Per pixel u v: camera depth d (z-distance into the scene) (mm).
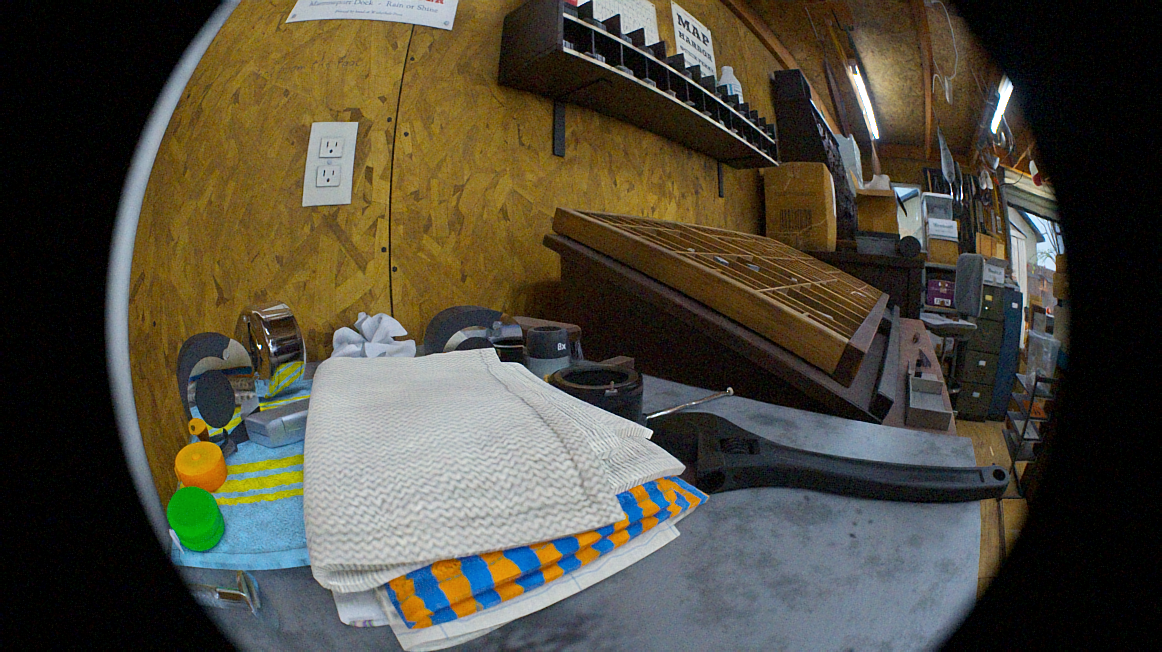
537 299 650
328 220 401
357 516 83
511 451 121
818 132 1283
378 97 413
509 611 91
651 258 426
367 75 392
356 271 438
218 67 182
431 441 117
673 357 421
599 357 503
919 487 117
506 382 188
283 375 242
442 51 461
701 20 962
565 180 663
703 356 393
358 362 182
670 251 422
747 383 359
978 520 70
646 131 803
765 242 946
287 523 111
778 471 166
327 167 382
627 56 570
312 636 58
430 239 508
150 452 154
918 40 785
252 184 311
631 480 133
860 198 1272
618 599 107
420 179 484
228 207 289
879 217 1219
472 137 529
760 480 169
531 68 492
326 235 402
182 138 179
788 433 227
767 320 338
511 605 93
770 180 1174
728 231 865
